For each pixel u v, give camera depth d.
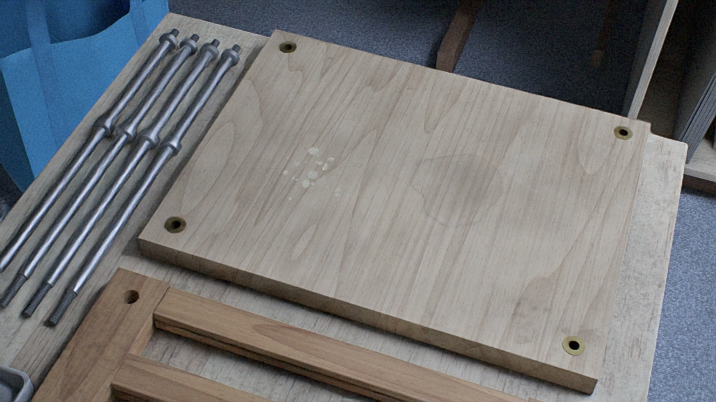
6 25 1.675
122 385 0.531
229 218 0.614
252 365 0.563
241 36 0.766
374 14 2.210
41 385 0.529
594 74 2.092
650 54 1.632
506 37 2.169
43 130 1.610
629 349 0.579
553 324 0.568
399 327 0.574
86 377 0.533
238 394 0.529
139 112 0.687
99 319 0.559
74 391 0.527
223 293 0.597
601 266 0.598
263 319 0.563
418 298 0.577
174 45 0.741
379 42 2.142
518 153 0.663
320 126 0.674
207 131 0.692
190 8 2.202
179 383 0.533
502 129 0.678
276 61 0.720
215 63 0.743
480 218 0.621
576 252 0.605
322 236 0.607
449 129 0.676
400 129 0.675
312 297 0.583
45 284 0.589
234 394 0.529
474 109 0.691
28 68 1.514
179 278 0.603
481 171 0.650
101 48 1.549
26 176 1.777
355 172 0.645
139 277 0.581
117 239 0.623
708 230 1.800
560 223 0.621
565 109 0.694
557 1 2.266
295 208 0.622
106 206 0.632
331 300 0.578
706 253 1.763
